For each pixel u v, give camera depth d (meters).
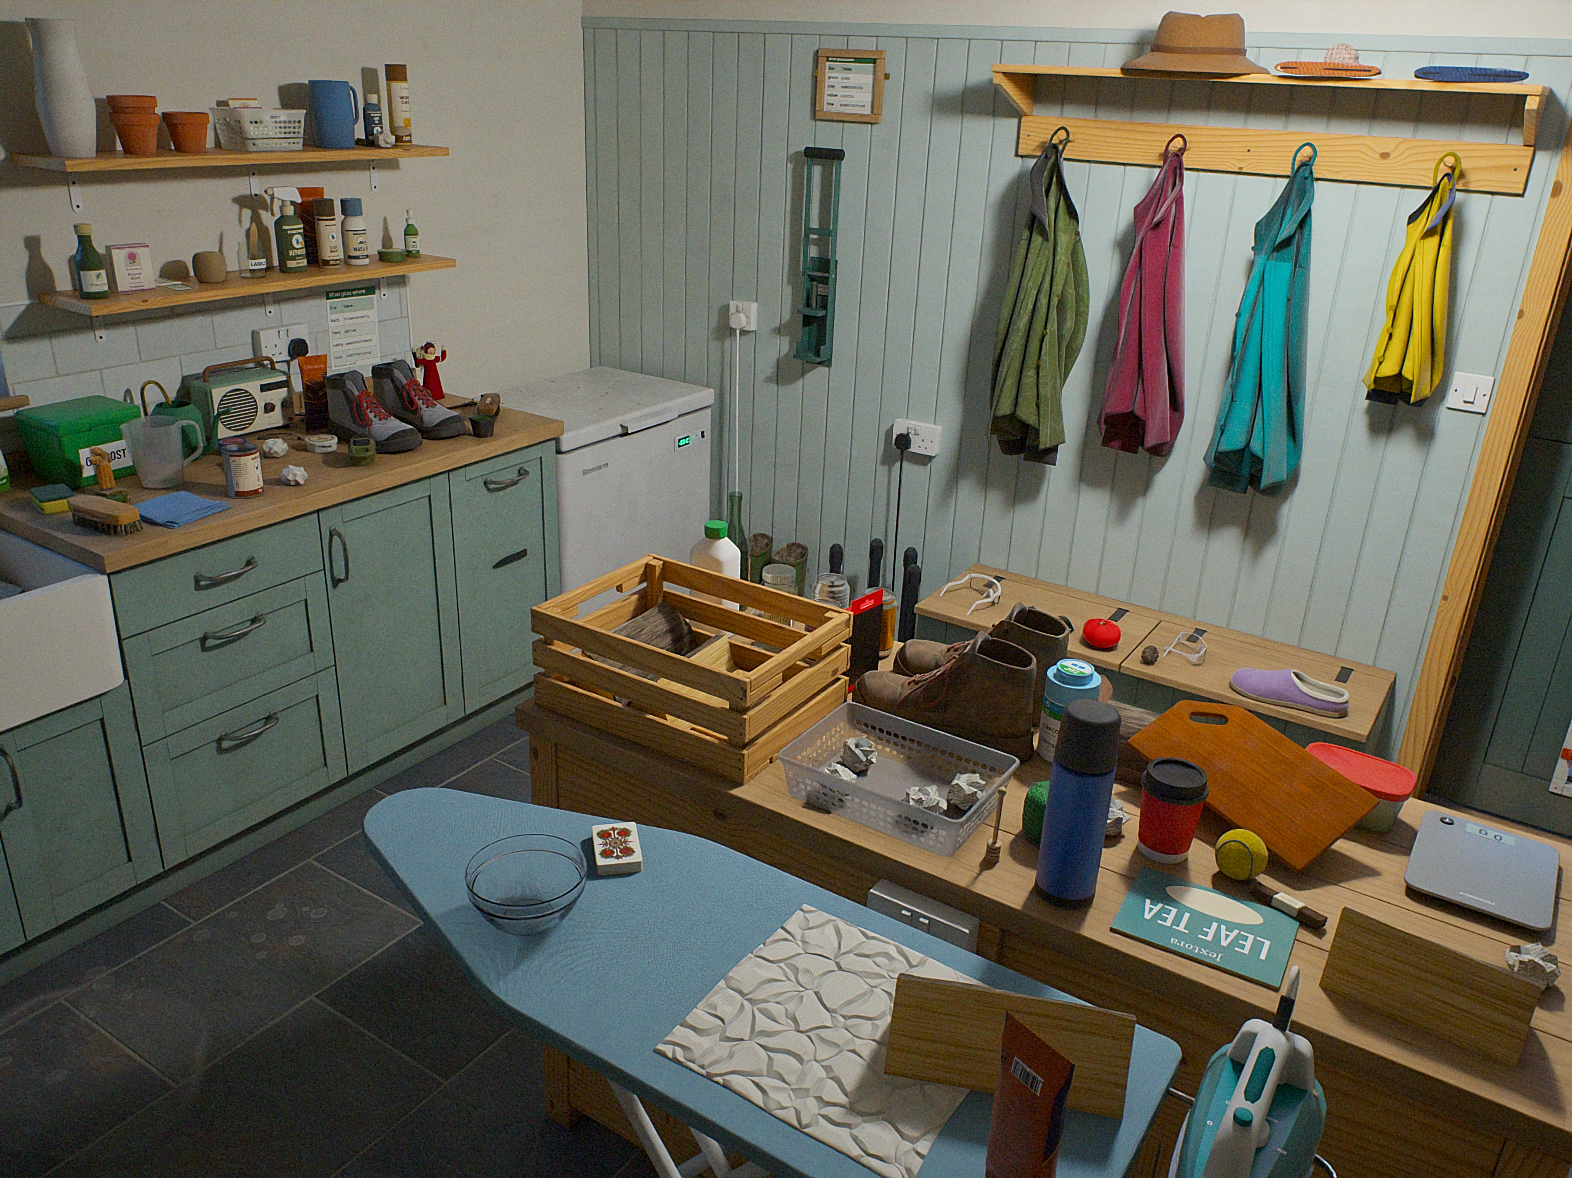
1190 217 3.130
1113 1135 1.192
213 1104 2.310
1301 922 1.540
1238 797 1.700
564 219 4.118
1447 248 2.724
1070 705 1.485
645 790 1.885
